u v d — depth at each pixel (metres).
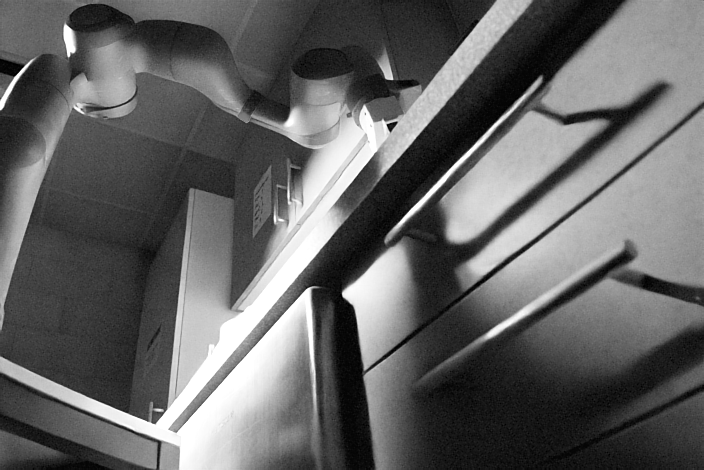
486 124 0.485
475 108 0.487
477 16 1.576
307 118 1.003
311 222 1.505
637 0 0.369
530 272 0.399
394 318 0.535
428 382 0.400
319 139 1.034
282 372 0.634
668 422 0.284
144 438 0.622
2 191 0.677
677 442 0.277
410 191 0.565
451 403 0.437
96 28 0.877
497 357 0.407
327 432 0.534
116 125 2.703
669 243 0.311
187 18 2.303
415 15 1.502
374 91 0.931
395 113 0.886
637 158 0.345
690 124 0.315
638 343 0.313
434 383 0.397
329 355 0.587
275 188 1.603
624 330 0.323
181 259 1.865
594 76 0.390
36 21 2.196
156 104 2.634
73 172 2.912
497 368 0.404
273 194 1.592
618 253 0.291
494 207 0.449
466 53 0.467
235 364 0.837
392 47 1.301
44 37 2.263
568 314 0.361
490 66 0.452
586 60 0.400
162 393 1.634
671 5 0.342
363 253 0.620
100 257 3.298
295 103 0.998
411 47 1.361
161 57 0.972
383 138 0.907
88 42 0.881
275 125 1.051
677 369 0.288
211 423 0.808
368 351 0.561
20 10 2.141
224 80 1.005
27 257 3.041
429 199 0.457
